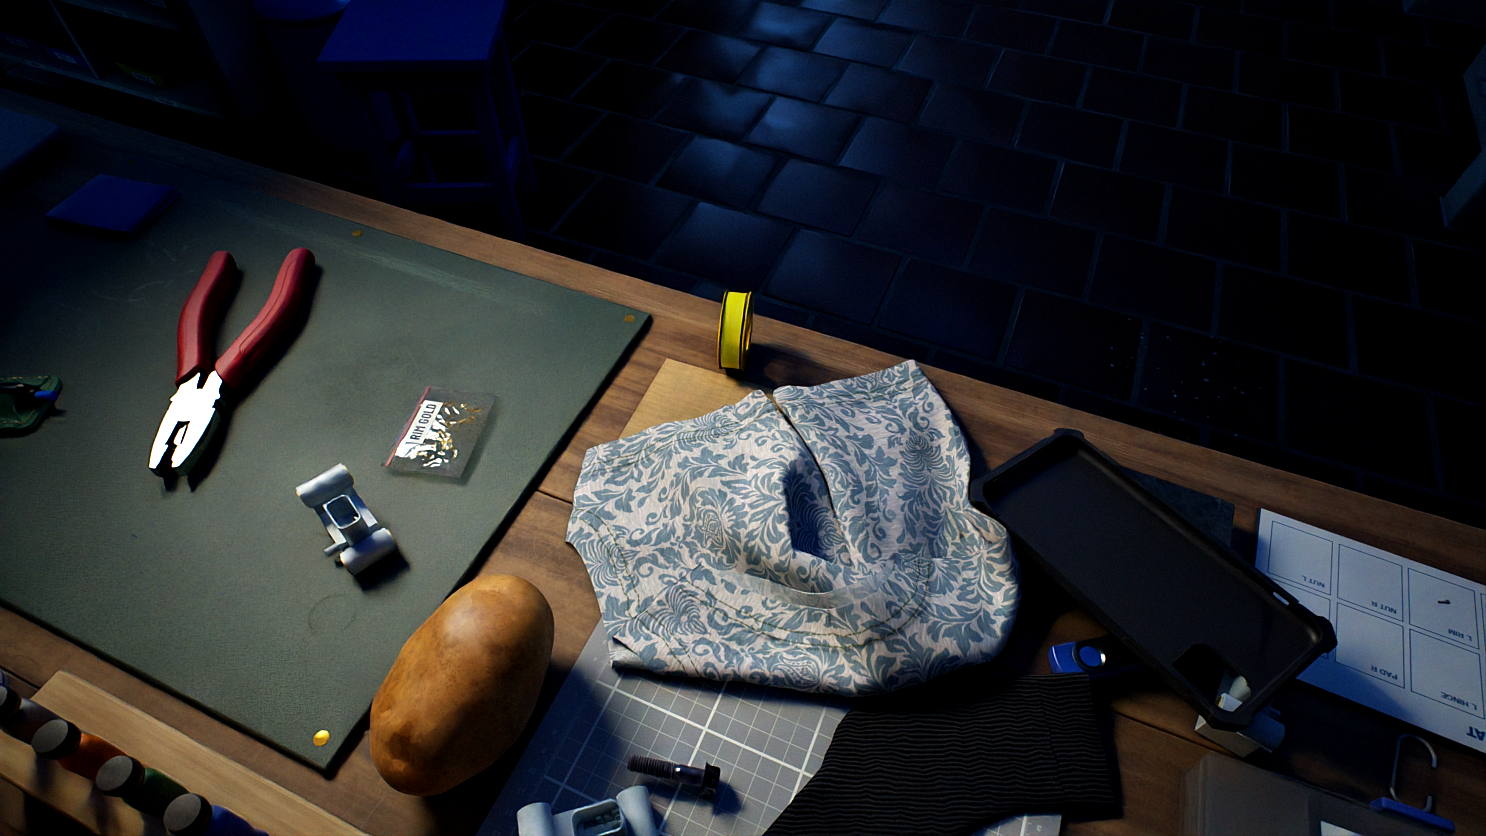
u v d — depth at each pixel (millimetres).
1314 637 384
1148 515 435
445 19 1618
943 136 2172
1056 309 1752
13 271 599
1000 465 453
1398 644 417
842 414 493
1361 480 1470
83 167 691
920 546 441
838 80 2359
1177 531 428
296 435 503
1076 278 1814
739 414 492
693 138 2169
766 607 425
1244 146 2138
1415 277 1814
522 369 537
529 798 372
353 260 607
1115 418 1561
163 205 645
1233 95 2298
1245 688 378
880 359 549
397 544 446
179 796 280
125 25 2148
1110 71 2383
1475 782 378
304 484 439
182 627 423
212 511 468
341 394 524
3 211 652
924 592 409
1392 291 1784
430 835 365
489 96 1611
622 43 2495
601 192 2018
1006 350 1678
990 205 1985
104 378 533
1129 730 394
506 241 629
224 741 391
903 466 474
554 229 1930
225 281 577
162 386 528
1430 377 1624
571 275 604
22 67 2404
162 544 454
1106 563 416
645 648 405
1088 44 2485
